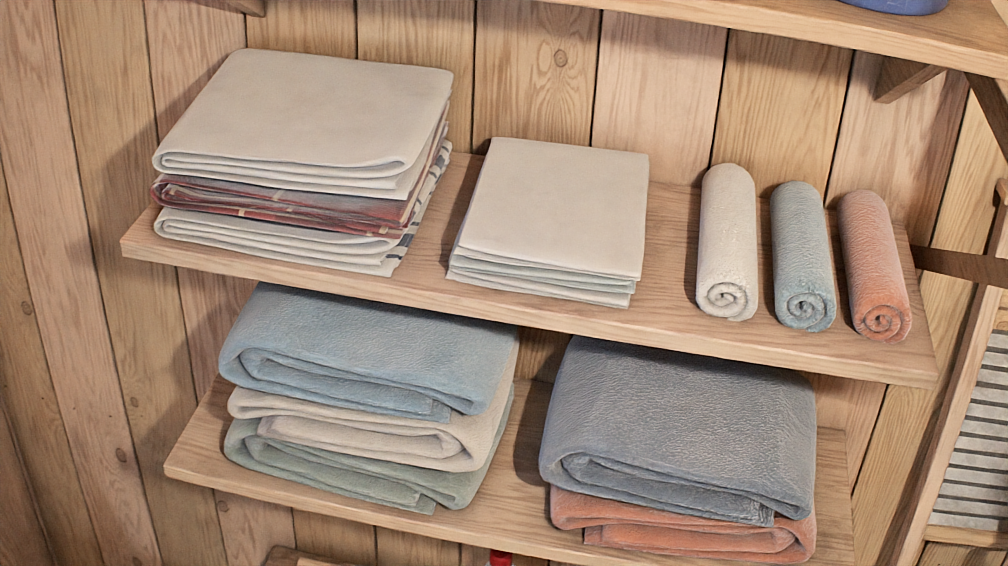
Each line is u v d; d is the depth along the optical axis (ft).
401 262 3.297
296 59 3.692
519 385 4.379
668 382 3.821
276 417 3.708
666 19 3.490
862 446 4.278
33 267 4.686
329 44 3.783
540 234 3.229
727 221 3.304
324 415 3.632
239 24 3.806
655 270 3.337
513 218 3.310
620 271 3.096
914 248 3.639
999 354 3.739
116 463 5.310
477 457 3.586
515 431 4.151
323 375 3.579
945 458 3.932
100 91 4.087
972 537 4.094
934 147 3.518
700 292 3.105
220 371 3.594
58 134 4.242
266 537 5.354
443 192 3.658
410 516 3.754
